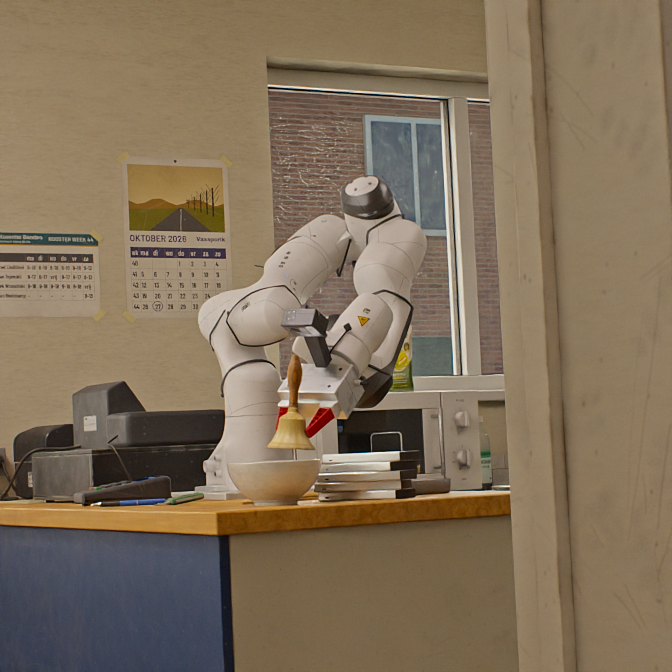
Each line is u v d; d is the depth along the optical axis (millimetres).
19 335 4355
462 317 5153
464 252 5161
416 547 2763
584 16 1210
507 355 1295
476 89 5228
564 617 1221
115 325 4480
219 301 3404
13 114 4393
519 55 1257
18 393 4341
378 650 2716
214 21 4685
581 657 1219
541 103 1247
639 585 1163
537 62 1248
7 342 4338
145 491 3265
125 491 3252
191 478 3496
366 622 2709
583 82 1212
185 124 4620
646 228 1154
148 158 4560
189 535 2691
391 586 2736
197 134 4634
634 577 1168
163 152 4583
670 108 1138
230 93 4691
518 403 1283
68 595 3152
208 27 4675
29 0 4438
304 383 3037
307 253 3444
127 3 4568
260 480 2723
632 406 1168
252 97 4722
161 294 4546
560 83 1235
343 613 2691
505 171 1295
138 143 4551
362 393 3057
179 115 4614
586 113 1209
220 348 3389
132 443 3454
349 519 2687
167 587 2765
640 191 1159
